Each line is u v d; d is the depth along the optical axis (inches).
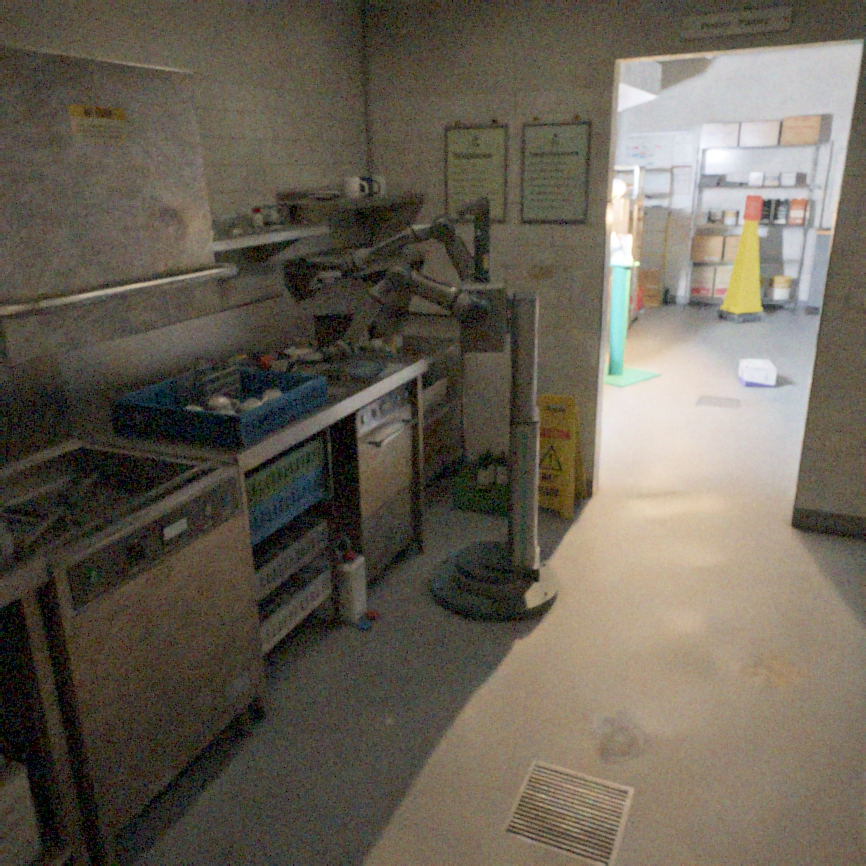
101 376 105.33
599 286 152.82
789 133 331.85
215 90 120.37
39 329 63.69
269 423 98.83
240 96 125.66
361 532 123.81
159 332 113.99
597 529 152.27
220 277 78.37
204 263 80.26
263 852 82.73
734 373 259.43
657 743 96.68
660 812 86.68
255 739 98.70
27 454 93.08
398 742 97.57
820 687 106.43
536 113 147.88
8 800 70.18
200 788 91.31
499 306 111.87
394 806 88.04
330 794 89.91
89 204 66.75
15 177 60.42
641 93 286.11
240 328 130.58
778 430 205.00
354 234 162.21
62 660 70.38
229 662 91.16
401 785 90.93
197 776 93.09
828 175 344.70
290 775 92.81
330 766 94.01
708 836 83.65
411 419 131.51
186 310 78.64
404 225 165.32
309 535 111.72
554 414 156.05
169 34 110.91
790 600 127.01
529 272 157.56
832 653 113.55
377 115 160.46
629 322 327.50
